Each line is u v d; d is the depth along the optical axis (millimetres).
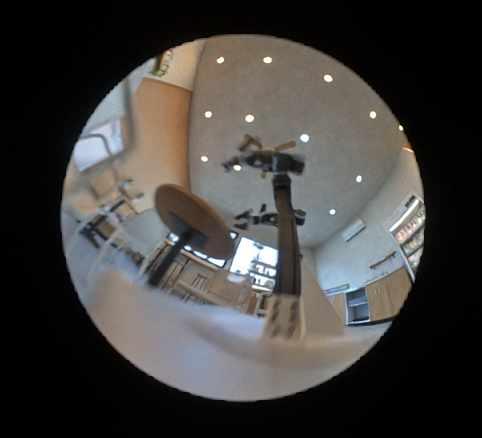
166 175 2014
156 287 247
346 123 750
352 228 1799
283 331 79
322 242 3135
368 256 1102
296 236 232
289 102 991
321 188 1971
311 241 3298
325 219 2476
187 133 1900
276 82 733
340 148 1175
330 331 51
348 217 2067
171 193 293
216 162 2425
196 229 405
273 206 2857
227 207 3478
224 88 1002
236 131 1738
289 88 760
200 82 855
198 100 1239
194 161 2555
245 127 1630
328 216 2370
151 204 1867
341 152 1216
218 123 1663
